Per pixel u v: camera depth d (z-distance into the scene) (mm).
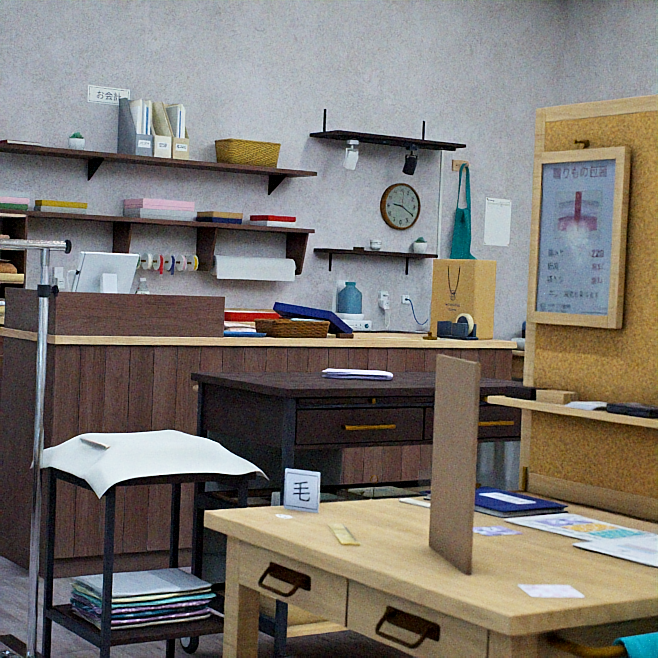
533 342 2742
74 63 7197
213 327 5383
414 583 1882
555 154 2664
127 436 3808
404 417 3923
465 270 6309
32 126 7090
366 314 8295
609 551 2140
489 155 8751
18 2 7016
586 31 8882
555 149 2699
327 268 8125
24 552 5264
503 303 8878
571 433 2650
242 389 3883
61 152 6909
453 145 8211
